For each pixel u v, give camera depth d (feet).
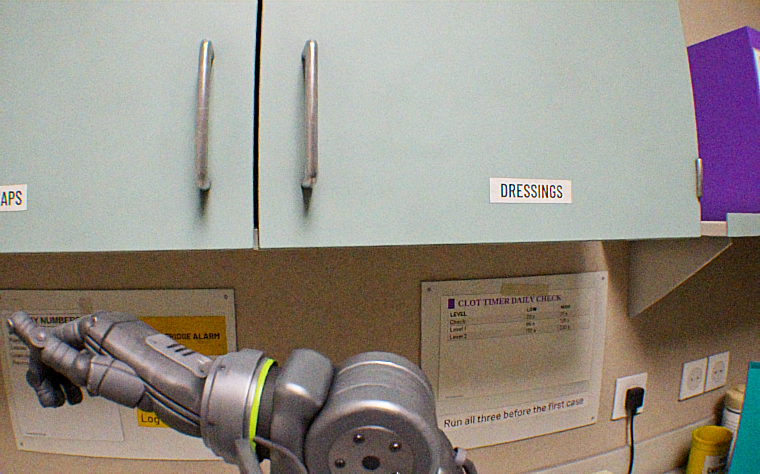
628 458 2.979
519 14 1.561
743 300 3.262
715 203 2.449
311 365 0.894
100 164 1.314
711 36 3.143
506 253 2.782
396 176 1.489
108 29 1.300
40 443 2.264
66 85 1.281
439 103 1.510
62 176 1.290
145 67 1.330
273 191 1.419
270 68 1.405
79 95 1.291
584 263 2.894
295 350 0.956
